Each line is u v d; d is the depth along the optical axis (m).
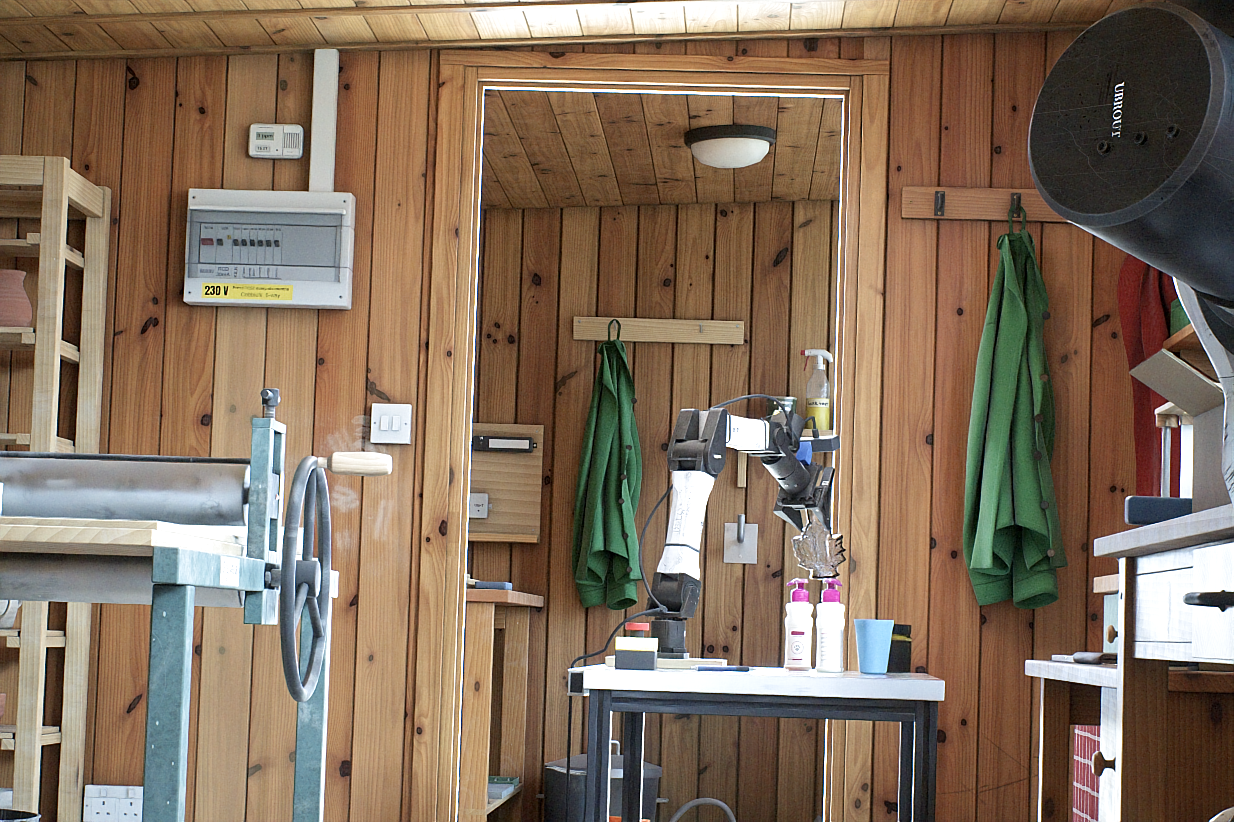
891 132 6.142
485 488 8.509
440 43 6.153
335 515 6.124
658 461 8.509
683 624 5.053
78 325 6.182
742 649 8.454
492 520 8.500
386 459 3.602
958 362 6.094
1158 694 3.385
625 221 8.572
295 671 3.495
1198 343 5.791
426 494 6.107
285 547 3.455
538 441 8.514
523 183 8.118
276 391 3.620
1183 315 5.773
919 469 6.079
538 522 8.494
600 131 7.306
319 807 4.086
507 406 8.542
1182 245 1.321
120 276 6.187
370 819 6.067
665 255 8.559
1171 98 1.295
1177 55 1.300
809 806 8.406
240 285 6.102
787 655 5.320
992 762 6.022
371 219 6.175
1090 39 1.343
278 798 6.079
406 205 6.173
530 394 8.542
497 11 5.831
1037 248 6.107
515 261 8.577
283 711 6.094
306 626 4.107
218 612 6.117
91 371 6.107
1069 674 4.107
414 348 6.146
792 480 5.429
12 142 6.221
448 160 6.165
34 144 6.219
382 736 6.081
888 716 4.638
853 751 6.024
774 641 8.450
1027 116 6.132
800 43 6.166
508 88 6.227
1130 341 6.023
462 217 6.165
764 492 8.488
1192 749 3.561
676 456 5.146
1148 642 3.259
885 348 6.104
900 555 6.066
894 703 4.639
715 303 8.540
